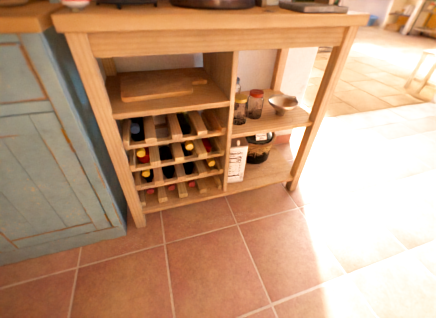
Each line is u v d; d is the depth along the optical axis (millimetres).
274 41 688
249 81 1225
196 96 801
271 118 993
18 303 793
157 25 544
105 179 814
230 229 1056
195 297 827
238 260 941
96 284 850
